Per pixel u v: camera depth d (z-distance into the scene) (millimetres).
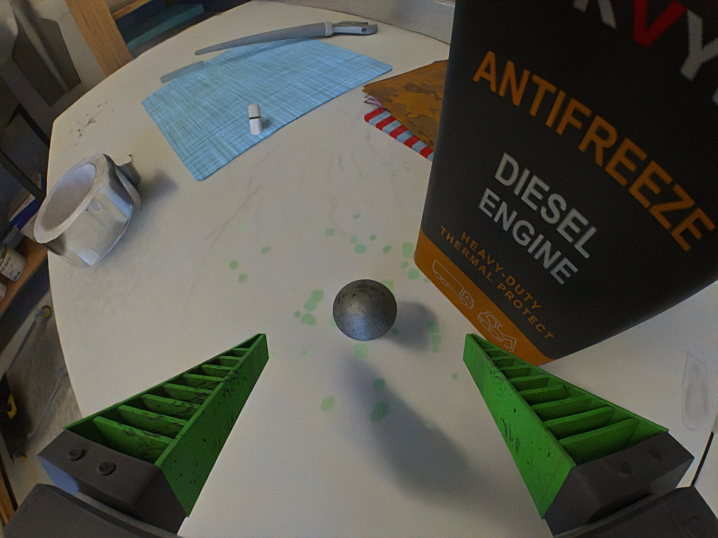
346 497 137
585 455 55
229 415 85
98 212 197
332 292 193
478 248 128
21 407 890
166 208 238
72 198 225
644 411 137
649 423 50
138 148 289
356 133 263
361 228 214
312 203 227
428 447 148
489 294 141
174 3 1279
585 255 79
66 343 181
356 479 141
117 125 328
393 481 140
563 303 99
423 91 258
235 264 205
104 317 192
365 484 140
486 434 148
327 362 173
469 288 155
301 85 307
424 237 165
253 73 335
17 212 968
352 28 368
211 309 192
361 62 327
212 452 70
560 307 101
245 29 444
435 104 247
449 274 165
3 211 1180
